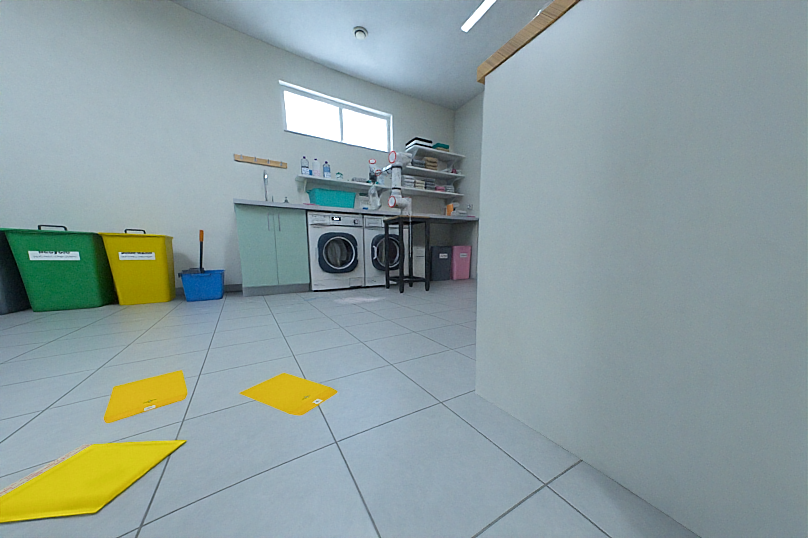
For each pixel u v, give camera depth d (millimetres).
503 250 696
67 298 2202
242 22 2795
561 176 565
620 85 483
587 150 524
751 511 413
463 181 4254
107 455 617
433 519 453
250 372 991
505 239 688
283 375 957
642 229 465
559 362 596
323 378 929
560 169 566
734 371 404
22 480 590
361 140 3713
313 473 543
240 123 2952
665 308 450
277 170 3157
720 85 400
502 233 695
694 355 430
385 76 3487
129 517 490
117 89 2536
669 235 440
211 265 2941
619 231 490
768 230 374
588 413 558
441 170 4315
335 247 3390
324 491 504
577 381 569
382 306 2117
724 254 400
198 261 2885
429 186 3954
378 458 574
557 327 593
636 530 454
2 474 618
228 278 3026
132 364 1109
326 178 3204
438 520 451
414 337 1350
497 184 698
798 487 382
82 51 2447
